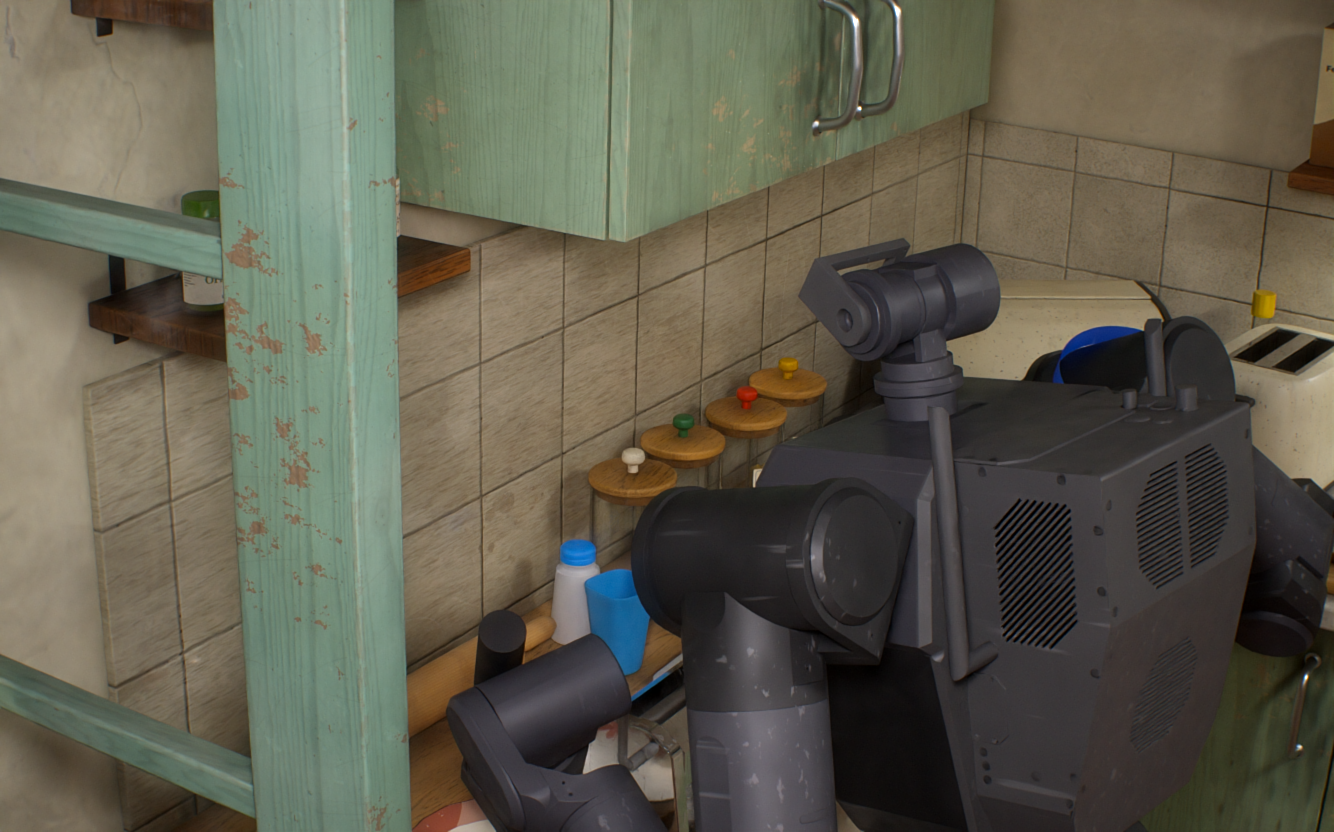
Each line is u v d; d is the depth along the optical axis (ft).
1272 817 8.149
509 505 7.215
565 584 7.159
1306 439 8.322
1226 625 4.550
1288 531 5.298
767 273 8.494
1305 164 8.686
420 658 6.951
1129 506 4.090
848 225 9.055
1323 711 7.883
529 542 7.382
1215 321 9.587
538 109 5.682
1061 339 9.046
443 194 5.962
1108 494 4.027
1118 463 4.081
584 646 4.734
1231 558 4.436
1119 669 4.181
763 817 4.042
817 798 4.083
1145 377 4.828
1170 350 4.873
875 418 4.694
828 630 3.956
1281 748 8.035
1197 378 4.913
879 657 4.051
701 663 4.091
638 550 4.186
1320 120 8.603
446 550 6.942
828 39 6.432
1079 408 4.549
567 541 7.204
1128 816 4.507
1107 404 4.553
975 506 4.244
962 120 9.898
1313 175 8.492
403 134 5.975
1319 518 5.374
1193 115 9.364
